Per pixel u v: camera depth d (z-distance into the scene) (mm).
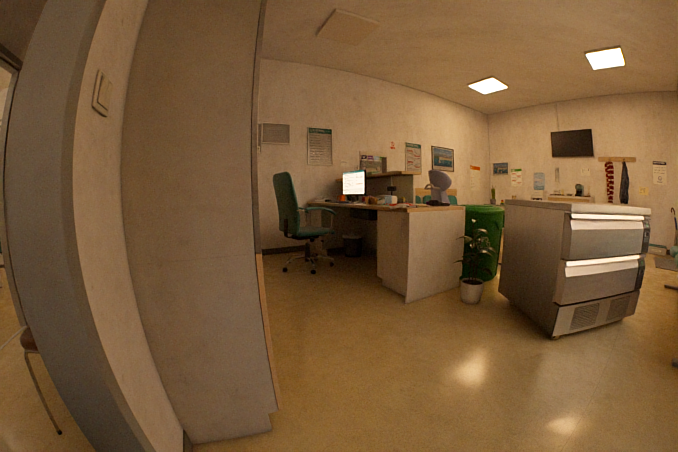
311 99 3701
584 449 435
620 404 530
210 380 655
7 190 169
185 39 515
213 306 650
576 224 1043
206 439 650
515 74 3368
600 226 1021
